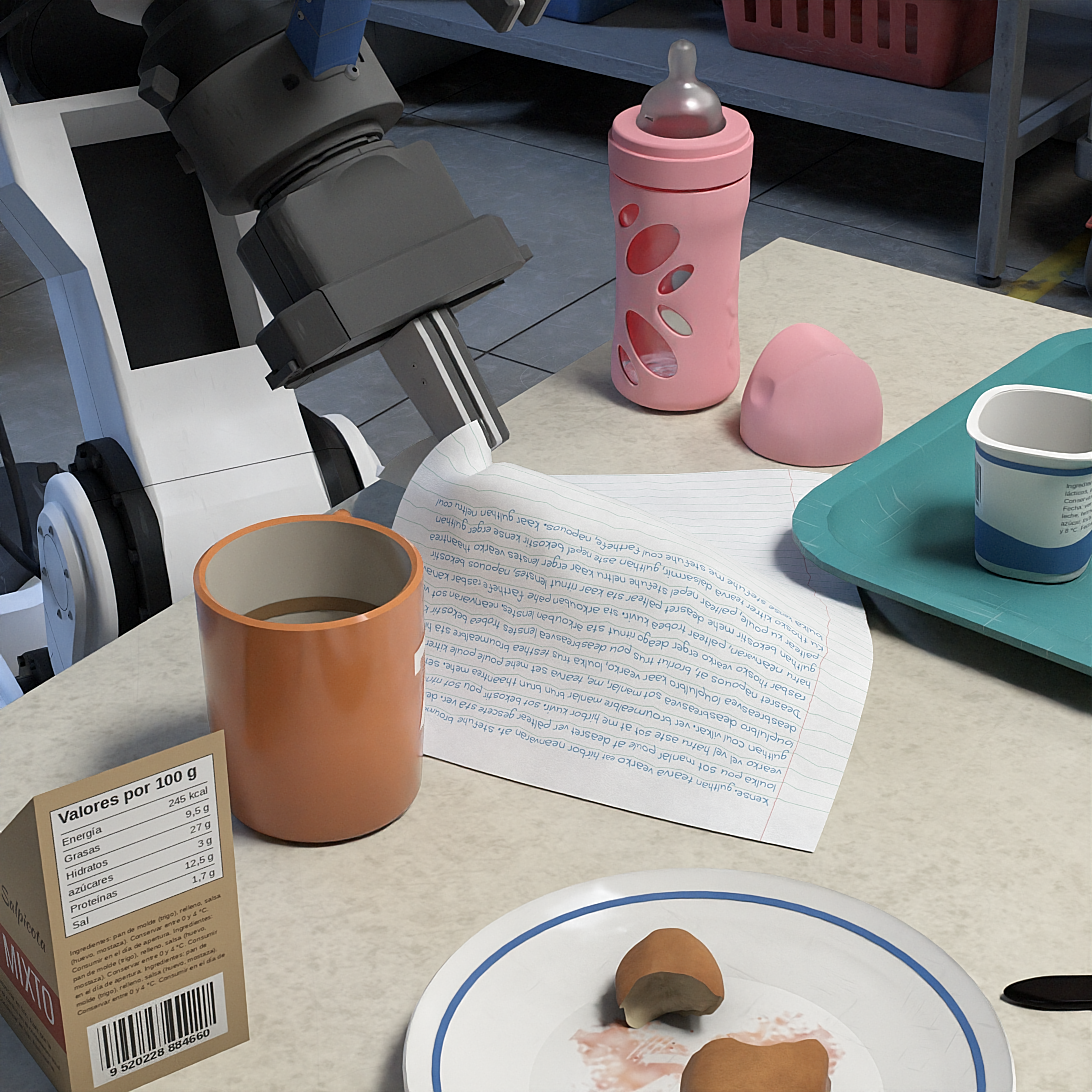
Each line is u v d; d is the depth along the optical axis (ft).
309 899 2.878
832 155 11.723
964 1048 2.574
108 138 4.835
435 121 12.156
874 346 4.177
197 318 4.897
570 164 11.634
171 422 4.675
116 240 4.841
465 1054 2.582
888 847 2.960
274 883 2.904
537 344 9.912
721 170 3.750
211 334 4.907
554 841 2.973
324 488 4.748
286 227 3.217
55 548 4.721
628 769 3.054
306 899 2.878
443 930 2.827
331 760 2.893
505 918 2.739
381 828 2.997
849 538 3.544
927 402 3.993
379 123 3.368
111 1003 2.533
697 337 3.888
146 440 4.650
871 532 3.578
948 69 10.617
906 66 10.663
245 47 3.212
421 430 9.260
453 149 11.811
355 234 3.250
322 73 3.222
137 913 2.503
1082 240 10.808
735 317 3.937
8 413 9.396
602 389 4.039
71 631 4.760
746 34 11.046
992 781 3.078
